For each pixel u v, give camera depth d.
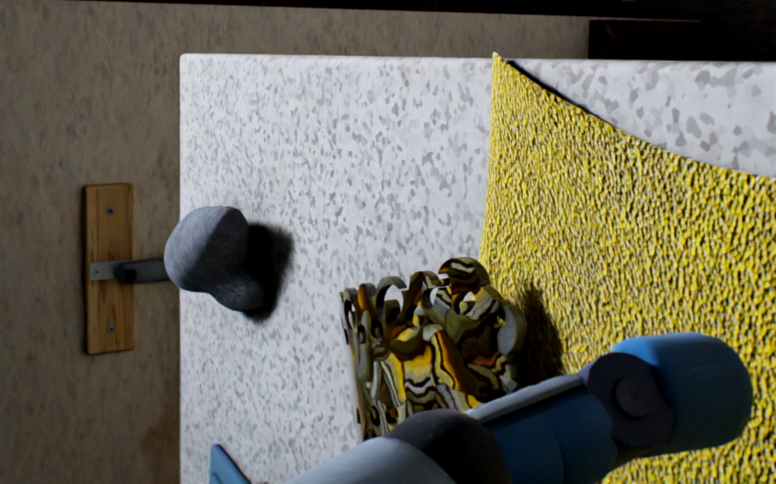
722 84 0.192
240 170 0.414
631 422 0.146
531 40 1.297
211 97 0.443
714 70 0.194
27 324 1.048
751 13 1.344
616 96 0.217
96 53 1.060
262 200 0.394
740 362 0.157
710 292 0.194
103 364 1.086
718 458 0.194
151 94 1.088
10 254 1.036
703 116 0.196
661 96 0.206
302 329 0.364
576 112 0.226
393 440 0.133
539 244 0.241
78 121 1.057
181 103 0.480
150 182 1.094
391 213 0.305
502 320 0.254
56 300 1.060
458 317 0.250
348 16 1.183
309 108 0.354
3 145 1.026
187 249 0.395
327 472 0.127
